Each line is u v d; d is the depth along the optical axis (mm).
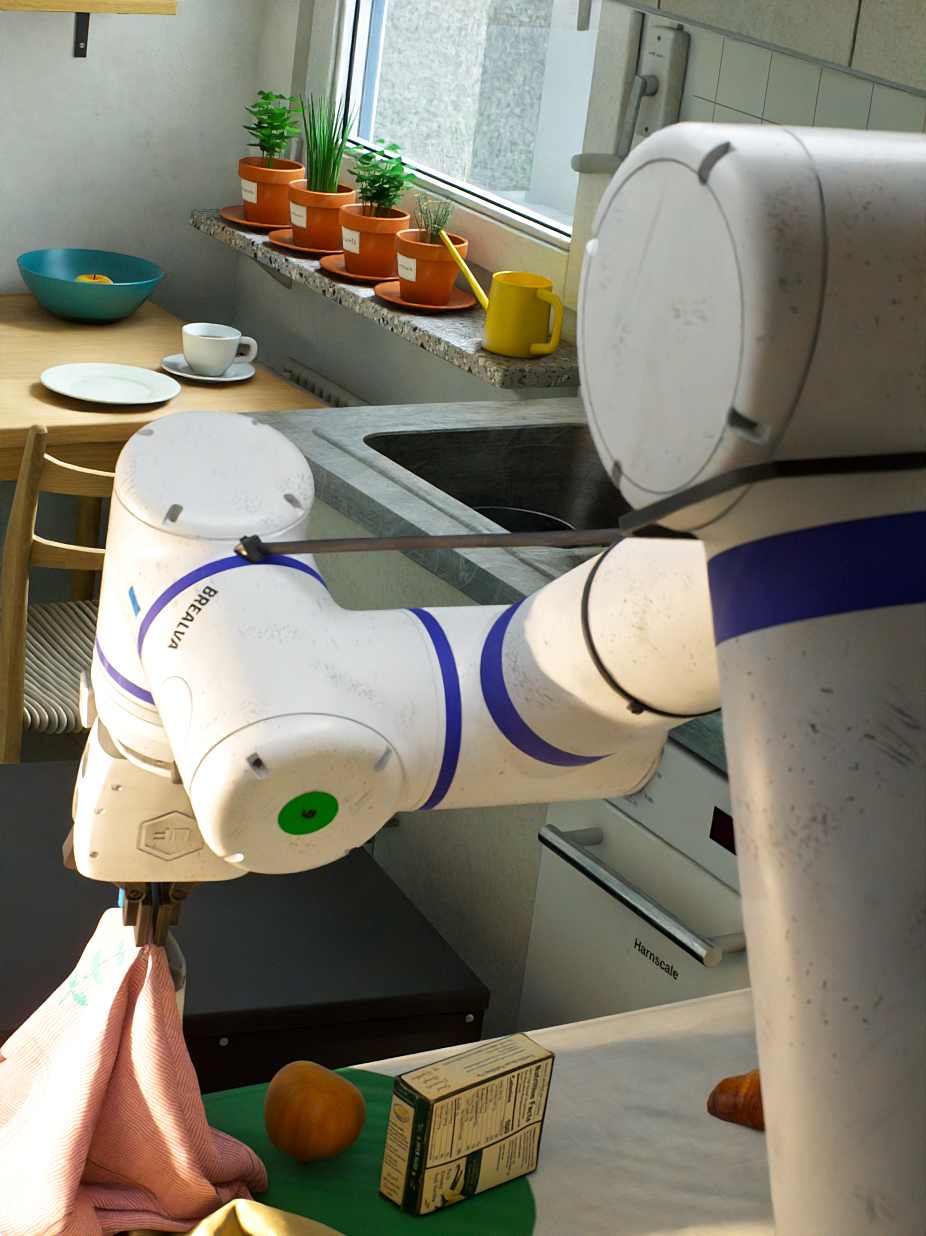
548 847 2853
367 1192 1771
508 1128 1779
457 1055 1770
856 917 783
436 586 3139
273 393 4133
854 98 3342
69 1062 1681
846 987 784
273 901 2867
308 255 4294
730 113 3550
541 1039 1993
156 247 4651
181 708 1339
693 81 3626
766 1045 815
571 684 1275
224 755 1303
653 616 1195
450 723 1353
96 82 4492
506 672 1326
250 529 1382
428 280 4021
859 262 785
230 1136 1710
